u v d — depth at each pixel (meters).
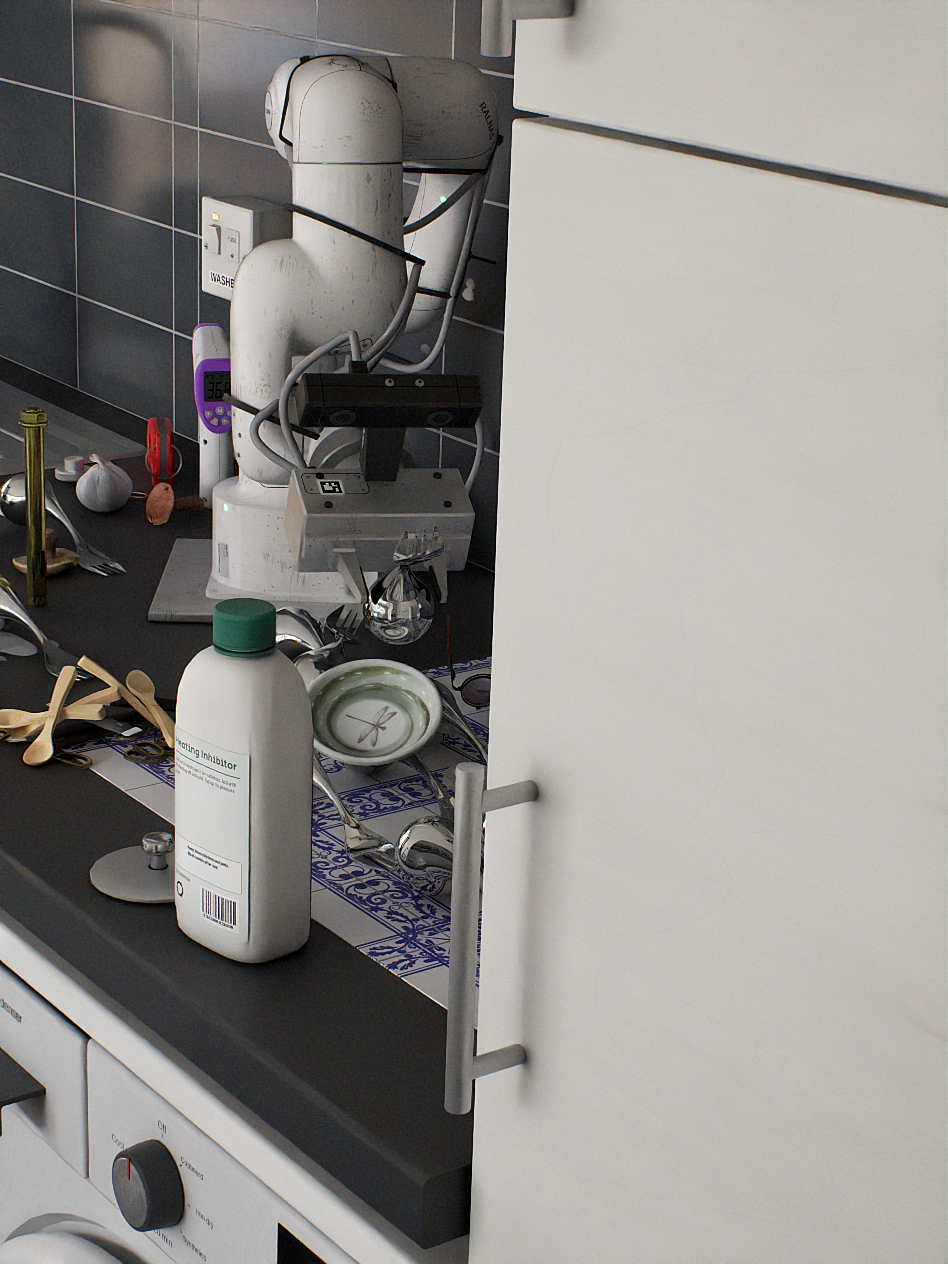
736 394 0.998
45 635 1.990
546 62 1.061
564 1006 1.163
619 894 1.114
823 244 0.945
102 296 2.681
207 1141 1.459
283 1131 1.347
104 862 1.570
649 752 1.081
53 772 1.722
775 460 0.986
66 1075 1.600
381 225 1.788
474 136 1.884
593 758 1.114
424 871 1.525
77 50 2.637
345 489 1.750
